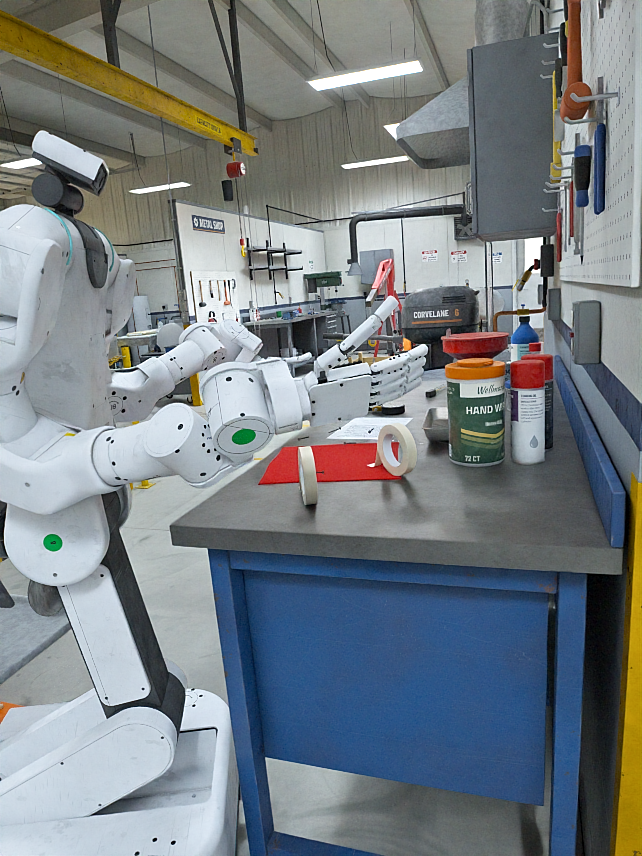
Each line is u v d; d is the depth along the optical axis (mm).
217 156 12230
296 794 1532
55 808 1051
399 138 2835
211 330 1497
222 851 1019
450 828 1396
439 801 1475
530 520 906
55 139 857
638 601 776
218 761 1166
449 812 1440
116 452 766
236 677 1101
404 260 11589
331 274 10619
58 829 1030
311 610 1080
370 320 707
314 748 1154
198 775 1292
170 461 732
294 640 1107
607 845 962
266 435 744
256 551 969
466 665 1011
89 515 927
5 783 1054
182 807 1062
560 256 1873
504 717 1012
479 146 2062
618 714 882
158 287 13379
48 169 947
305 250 10962
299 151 11721
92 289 940
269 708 1165
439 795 1492
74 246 848
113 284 1121
